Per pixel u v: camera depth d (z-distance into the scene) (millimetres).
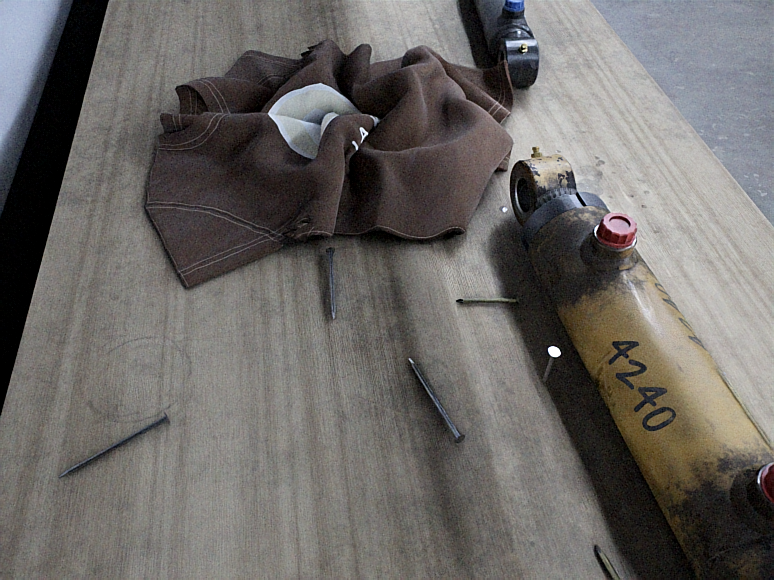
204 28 814
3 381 662
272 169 583
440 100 652
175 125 626
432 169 584
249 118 619
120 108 698
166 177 611
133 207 592
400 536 393
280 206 577
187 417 448
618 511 402
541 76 735
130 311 511
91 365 477
